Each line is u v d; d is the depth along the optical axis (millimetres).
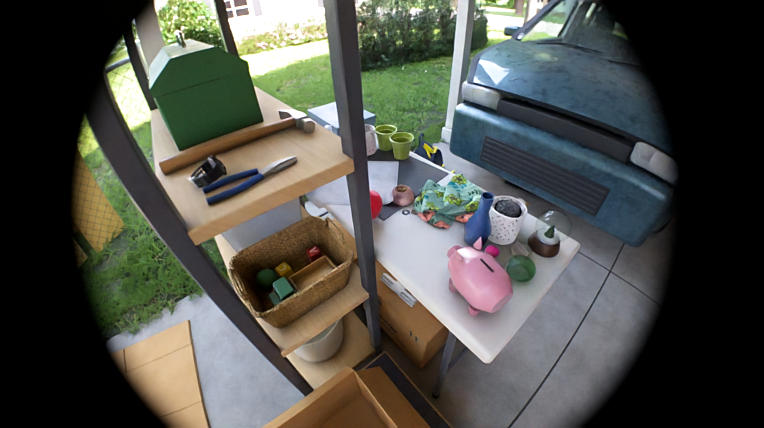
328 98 3711
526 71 1598
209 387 1078
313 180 456
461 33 2045
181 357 1163
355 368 1149
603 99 1273
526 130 1511
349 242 1315
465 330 544
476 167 2325
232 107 584
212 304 1410
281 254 852
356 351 1096
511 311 567
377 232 771
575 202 1423
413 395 940
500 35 8429
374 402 748
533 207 1897
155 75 493
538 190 1596
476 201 788
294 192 443
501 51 1850
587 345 1133
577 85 1394
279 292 702
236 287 625
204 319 1340
